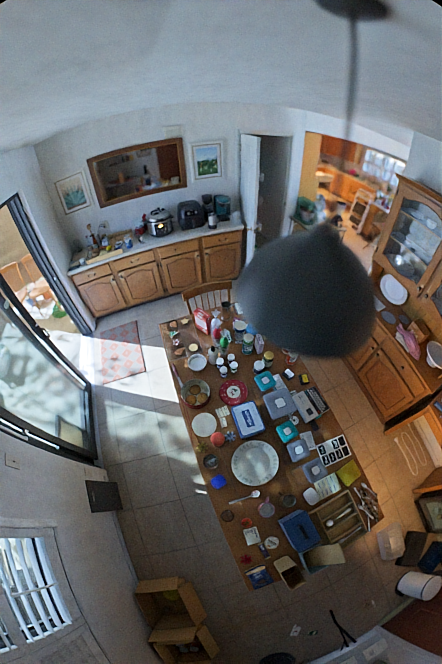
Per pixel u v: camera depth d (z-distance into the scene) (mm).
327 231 392
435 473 1369
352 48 97
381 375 1826
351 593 888
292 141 2214
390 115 721
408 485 1456
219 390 1465
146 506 1585
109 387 2315
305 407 1316
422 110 357
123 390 2294
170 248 2471
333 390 2205
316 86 634
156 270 2632
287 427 1194
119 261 2350
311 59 307
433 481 1259
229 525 966
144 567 1214
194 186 2448
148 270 2596
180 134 1837
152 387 2314
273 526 946
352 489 1017
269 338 466
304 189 2892
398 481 1511
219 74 602
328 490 1038
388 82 272
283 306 425
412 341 1500
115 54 233
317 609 851
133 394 2266
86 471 1426
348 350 432
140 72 440
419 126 631
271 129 2040
